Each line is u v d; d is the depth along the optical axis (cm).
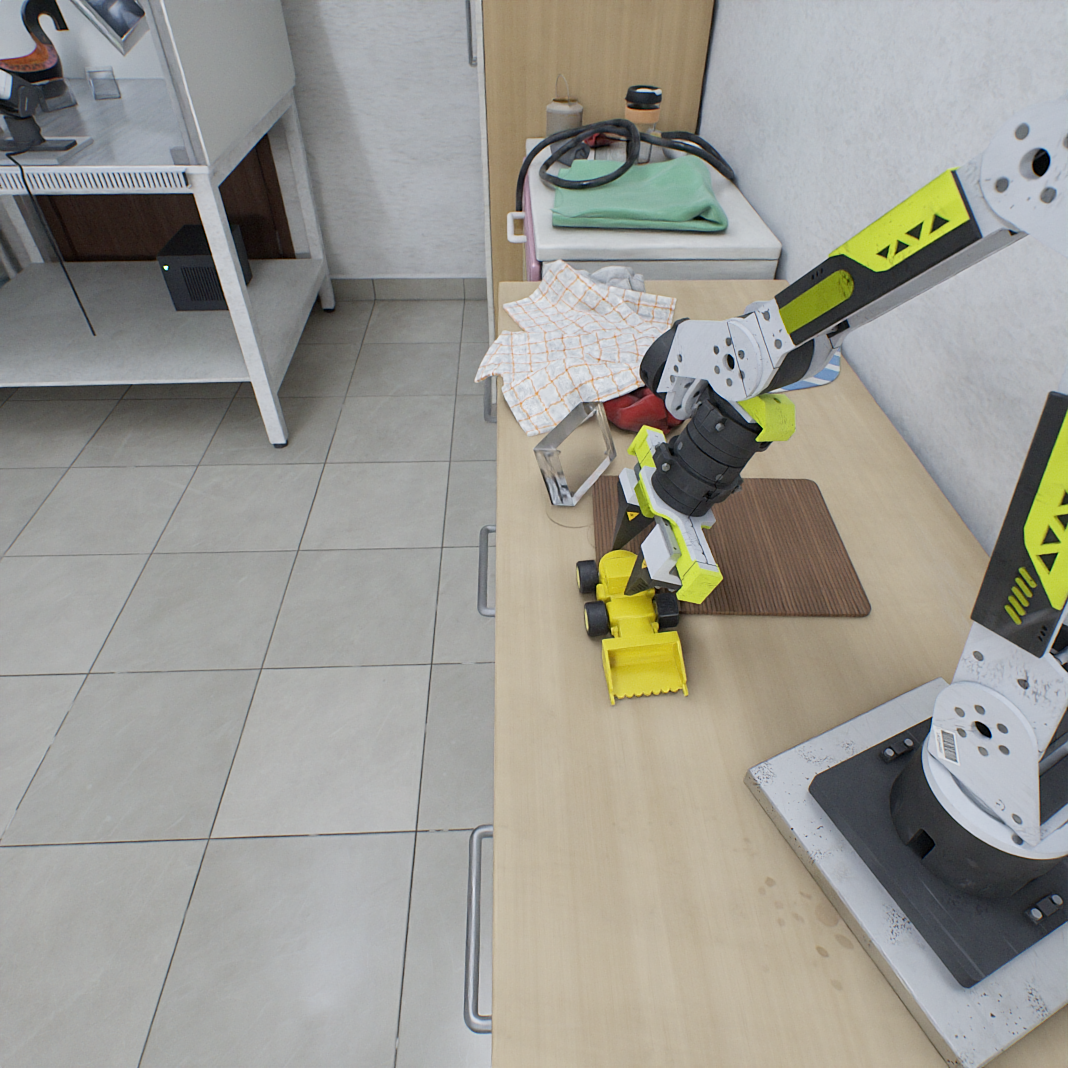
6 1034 111.5
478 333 289.5
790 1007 42.5
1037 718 36.8
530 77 171.6
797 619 65.3
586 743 55.6
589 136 150.6
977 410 75.5
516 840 49.8
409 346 280.6
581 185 140.7
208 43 171.8
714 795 52.5
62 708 155.7
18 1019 113.0
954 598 67.5
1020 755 37.9
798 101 120.1
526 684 59.6
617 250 124.0
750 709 58.0
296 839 134.8
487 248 199.6
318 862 131.7
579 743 55.5
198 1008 114.3
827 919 46.2
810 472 81.9
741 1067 40.3
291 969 118.6
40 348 228.2
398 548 194.7
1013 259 69.6
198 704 156.8
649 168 144.6
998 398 72.2
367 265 303.1
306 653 167.6
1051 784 40.5
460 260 303.3
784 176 126.8
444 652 168.3
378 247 298.1
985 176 29.9
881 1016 42.2
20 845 133.5
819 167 112.5
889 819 47.9
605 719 57.2
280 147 270.7
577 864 48.6
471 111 265.1
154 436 232.9
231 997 115.5
